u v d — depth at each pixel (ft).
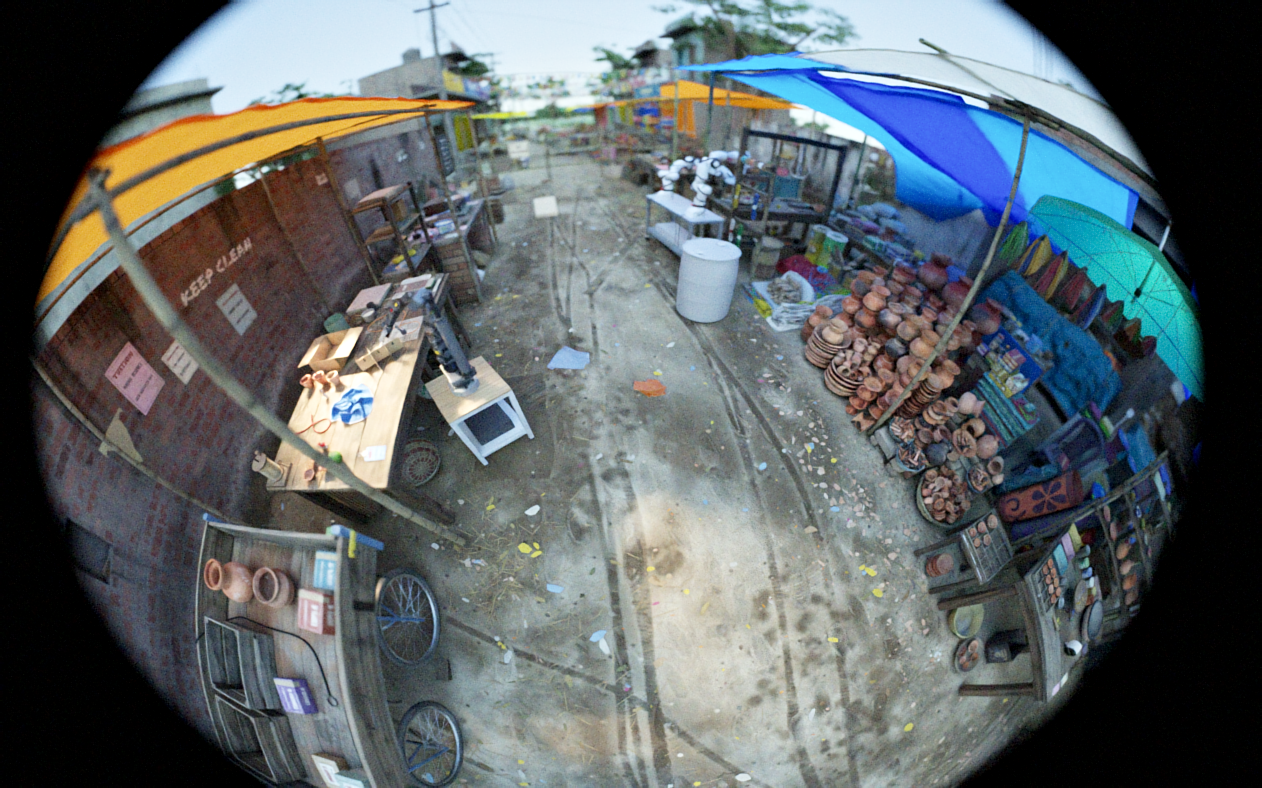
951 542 3.860
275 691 1.291
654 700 3.503
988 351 5.949
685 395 8.035
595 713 3.333
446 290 7.637
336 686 1.776
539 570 5.292
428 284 7.124
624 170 23.010
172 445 3.096
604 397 8.055
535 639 4.350
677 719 3.190
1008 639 2.113
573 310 10.525
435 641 3.971
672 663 4.010
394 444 4.328
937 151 5.010
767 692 3.382
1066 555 1.771
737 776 2.045
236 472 4.848
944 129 3.598
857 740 2.073
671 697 3.530
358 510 5.910
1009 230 6.952
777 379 8.292
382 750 1.135
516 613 4.691
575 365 8.804
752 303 10.627
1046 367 4.884
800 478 6.360
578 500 6.285
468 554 5.447
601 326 9.919
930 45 1.057
